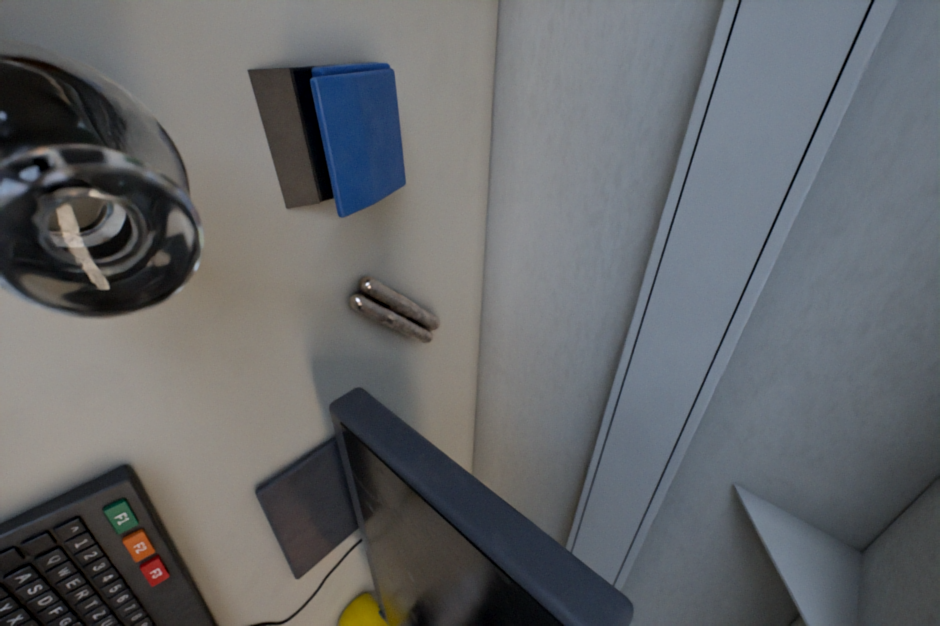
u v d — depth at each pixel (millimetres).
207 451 430
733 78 348
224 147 337
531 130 530
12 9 234
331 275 462
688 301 444
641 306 483
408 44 424
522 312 662
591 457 680
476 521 308
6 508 320
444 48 459
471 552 308
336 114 320
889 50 307
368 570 773
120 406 352
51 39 248
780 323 422
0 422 298
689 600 652
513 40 501
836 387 410
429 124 483
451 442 825
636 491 598
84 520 344
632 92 434
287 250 411
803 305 403
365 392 426
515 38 498
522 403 747
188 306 362
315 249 434
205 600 505
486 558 294
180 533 443
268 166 368
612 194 490
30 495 328
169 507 422
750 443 490
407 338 601
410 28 419
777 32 320
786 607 540
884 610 358
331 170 334
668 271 447
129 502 364
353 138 341
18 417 304
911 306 351
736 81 348
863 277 365
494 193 609
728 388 483
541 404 714
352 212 364
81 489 345
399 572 478
